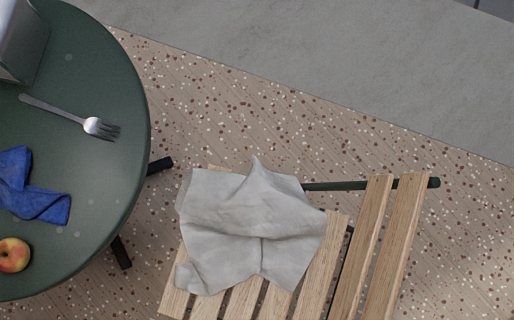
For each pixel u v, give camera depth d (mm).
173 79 1754
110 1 1812
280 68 1761
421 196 849
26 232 933
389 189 938
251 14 1801
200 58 1769
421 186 851
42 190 940
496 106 1735
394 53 1772
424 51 1774
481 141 1711
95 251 927
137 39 1784
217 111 1732
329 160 1699
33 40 952
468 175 1688
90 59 999
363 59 1768
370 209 953
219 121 1725
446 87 1748
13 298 910
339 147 1707
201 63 1765
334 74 1757
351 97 1741
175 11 1804
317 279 1181
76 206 942
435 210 1666
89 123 970
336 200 1673
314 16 1799
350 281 925
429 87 1748
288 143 1710
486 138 1713
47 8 1021
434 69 1761
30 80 975
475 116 1728
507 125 1722
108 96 984
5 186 905
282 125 1722
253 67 1762
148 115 988
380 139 1713
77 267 922
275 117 1728
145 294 1615
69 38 1008
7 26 863
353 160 1699
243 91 1746
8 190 898
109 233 933
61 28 1012
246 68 1761
